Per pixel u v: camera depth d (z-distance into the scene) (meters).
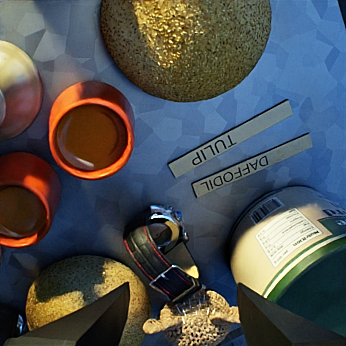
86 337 0.132
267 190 0.373
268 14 0.250
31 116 0.292
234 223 0.381
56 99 0.298
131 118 0.269
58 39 0.279
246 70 0.265
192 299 0.316
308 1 0.303
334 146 0.368
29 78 0.277
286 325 0.136
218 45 0.237
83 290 0.315
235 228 0.373
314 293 0.276
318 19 0.311
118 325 0.172
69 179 0.328
